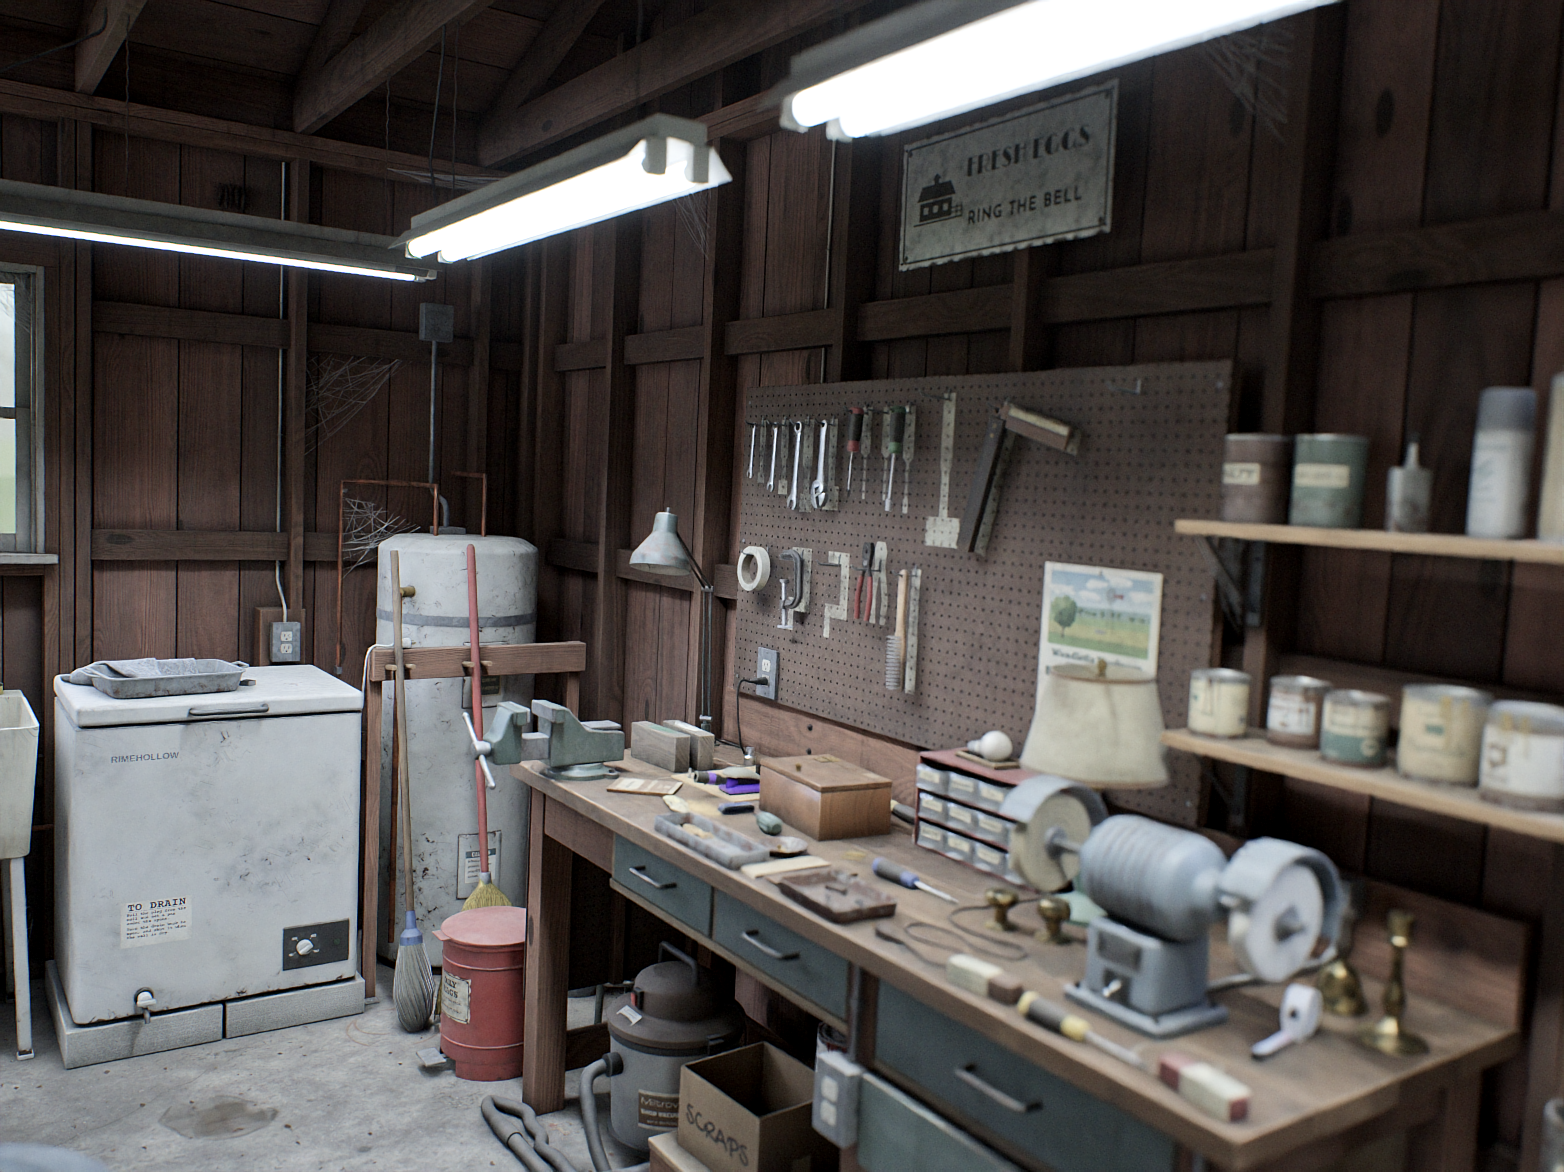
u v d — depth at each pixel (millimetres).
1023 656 2570
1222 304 2275
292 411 4140
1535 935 1894
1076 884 2202
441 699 3962
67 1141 2982
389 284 4351
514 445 4657
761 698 3376
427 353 4400
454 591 3938
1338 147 2140
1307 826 2196
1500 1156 1891
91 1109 3131
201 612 4119
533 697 4234
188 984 3466
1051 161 2544
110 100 3763
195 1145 2991
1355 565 2120
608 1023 3023
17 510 3764
